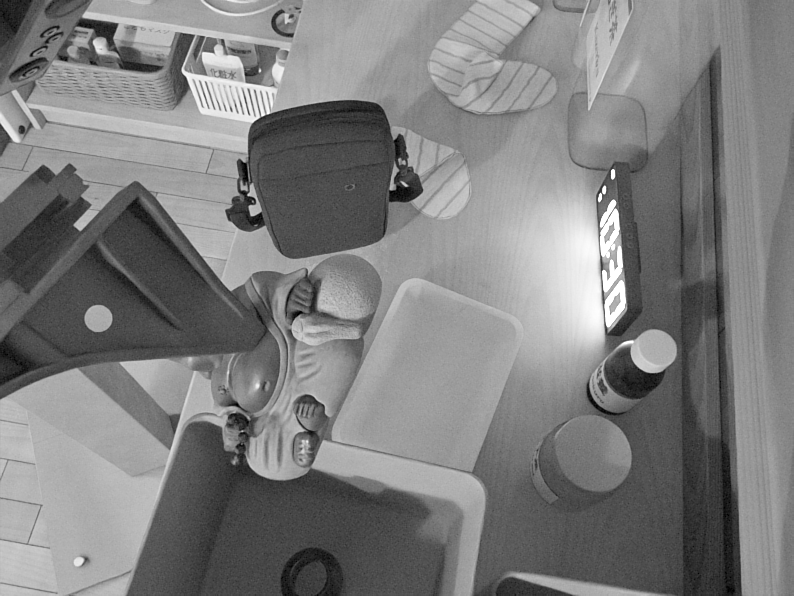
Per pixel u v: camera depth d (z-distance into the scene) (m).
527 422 0.638
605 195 0.707
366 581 0.574
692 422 0.619
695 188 0.704
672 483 0.620
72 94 1.693
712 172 0.699
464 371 0.653
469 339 0.666
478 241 0.714
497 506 0.606
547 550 0.593
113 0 1.405
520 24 0.832
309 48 0.811
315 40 0.816
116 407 1.093
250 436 0.298
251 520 0.590
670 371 0.663
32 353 0.221
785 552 0.157
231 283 0.684
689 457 0.613
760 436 0.172
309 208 0.608
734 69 0.226
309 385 0.284
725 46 0.237
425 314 0.675
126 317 0.252
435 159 0.738
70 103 1.703
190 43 1.725
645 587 0.584
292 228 0.629
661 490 0.617
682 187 0.741
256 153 0.538
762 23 0.224
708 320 0.631
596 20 0.680
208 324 0.272
